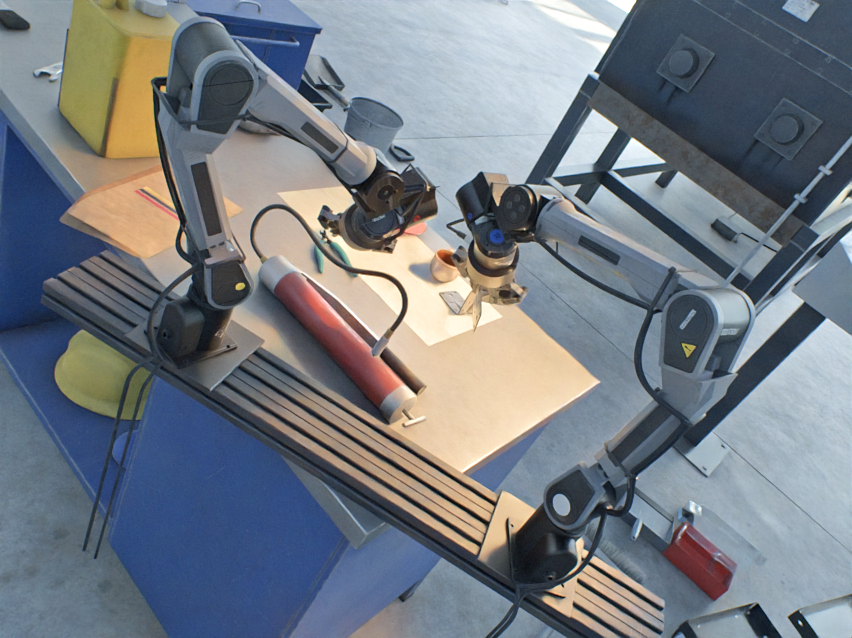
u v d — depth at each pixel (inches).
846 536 117.12
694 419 29.47
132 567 56.59
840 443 142.49
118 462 61.27
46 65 55.98
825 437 141.64
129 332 36.07
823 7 114.32
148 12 47.34
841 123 116.19
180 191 30.71
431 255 59.49
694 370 27.48
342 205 59.42
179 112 28.55
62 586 59.05
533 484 93.66
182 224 33.97
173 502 49.53
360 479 35.57
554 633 76.90
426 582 74.76
